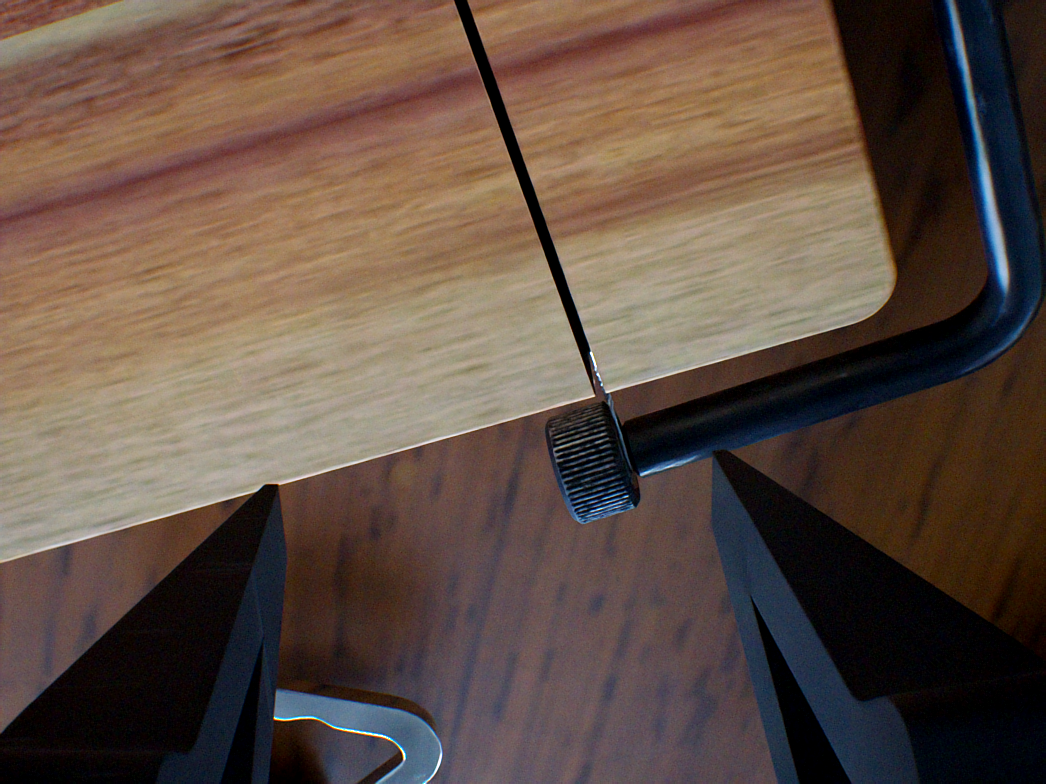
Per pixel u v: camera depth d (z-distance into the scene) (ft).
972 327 1.014
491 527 1.125
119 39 0.859
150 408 0.970
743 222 0.939
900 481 1.131
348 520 1.113
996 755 0.629
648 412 1.089
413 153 0.904
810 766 0.776
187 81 0.874
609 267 0.947
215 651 0.734
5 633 1.140
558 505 1.120
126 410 0.969
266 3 0.856
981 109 0.936
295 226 0.920
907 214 1.031
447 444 1.089
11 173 0.891
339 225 0.922
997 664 0.699
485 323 0.959
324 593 1.142
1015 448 1.125
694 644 1.188
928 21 0.969
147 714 0.699
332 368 0.966
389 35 0.870
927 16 0.968
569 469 1.028
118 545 1.110
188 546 1.114
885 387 1.023
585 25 0.875
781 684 0.794
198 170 0.899
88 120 0.880
